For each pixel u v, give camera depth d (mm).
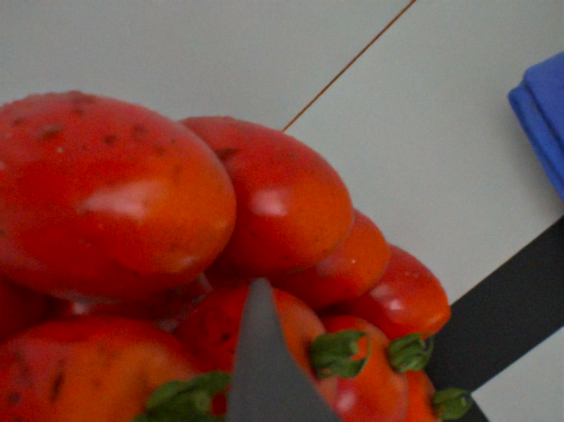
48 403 68
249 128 132
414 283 190
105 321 84
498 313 199
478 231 215
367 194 254
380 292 188
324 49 275
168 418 71
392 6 275
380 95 270
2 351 81
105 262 88
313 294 161
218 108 271
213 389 80
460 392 182
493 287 204
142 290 95
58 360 73
